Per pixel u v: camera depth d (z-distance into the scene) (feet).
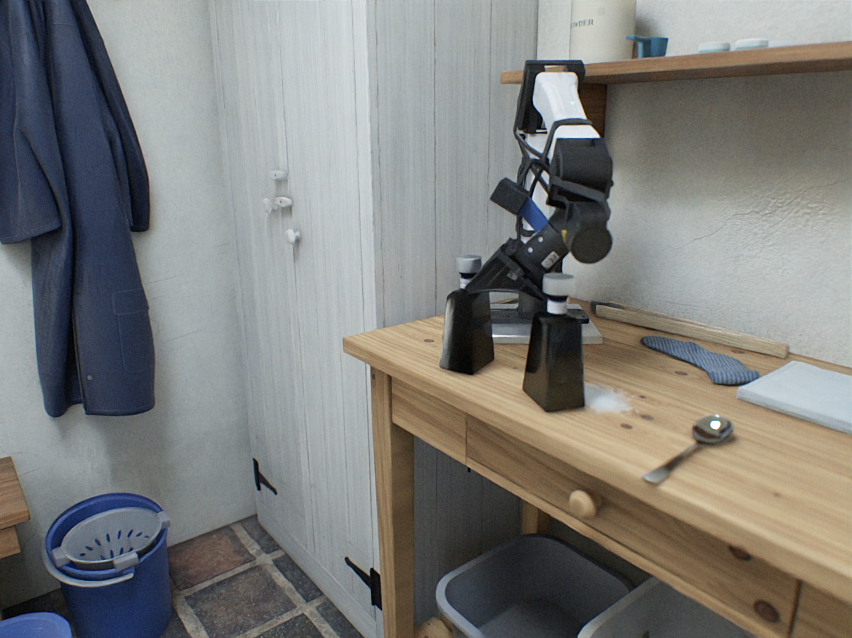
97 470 5.882
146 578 5.051
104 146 4.879
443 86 4.159
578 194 2.951
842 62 2.705
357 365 4.550
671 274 4.095
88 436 5.766
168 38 5.444
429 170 4.241
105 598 4.907
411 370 3.378
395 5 3.814
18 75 4.474
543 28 4.521
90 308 5.049
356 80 3.907
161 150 5.611
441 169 4.300
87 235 4.919
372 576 4.935
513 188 2.981
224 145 5.702
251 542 6.565
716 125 3.689
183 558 6.312
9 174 4.858
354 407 4.701
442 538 5.133
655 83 3.936
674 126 3.892
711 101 3.685
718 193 3.755
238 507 6.888
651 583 3.802
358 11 3.760
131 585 4.956
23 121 4.474
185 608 5.661
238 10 4.994
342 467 5.039
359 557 5.103
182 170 5.759
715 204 3.782
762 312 3.681
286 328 5.384
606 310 4.211
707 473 2.350
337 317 4.649
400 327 4.085
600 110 4.211
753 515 2.094
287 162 4.825
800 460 2.432
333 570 5.553
